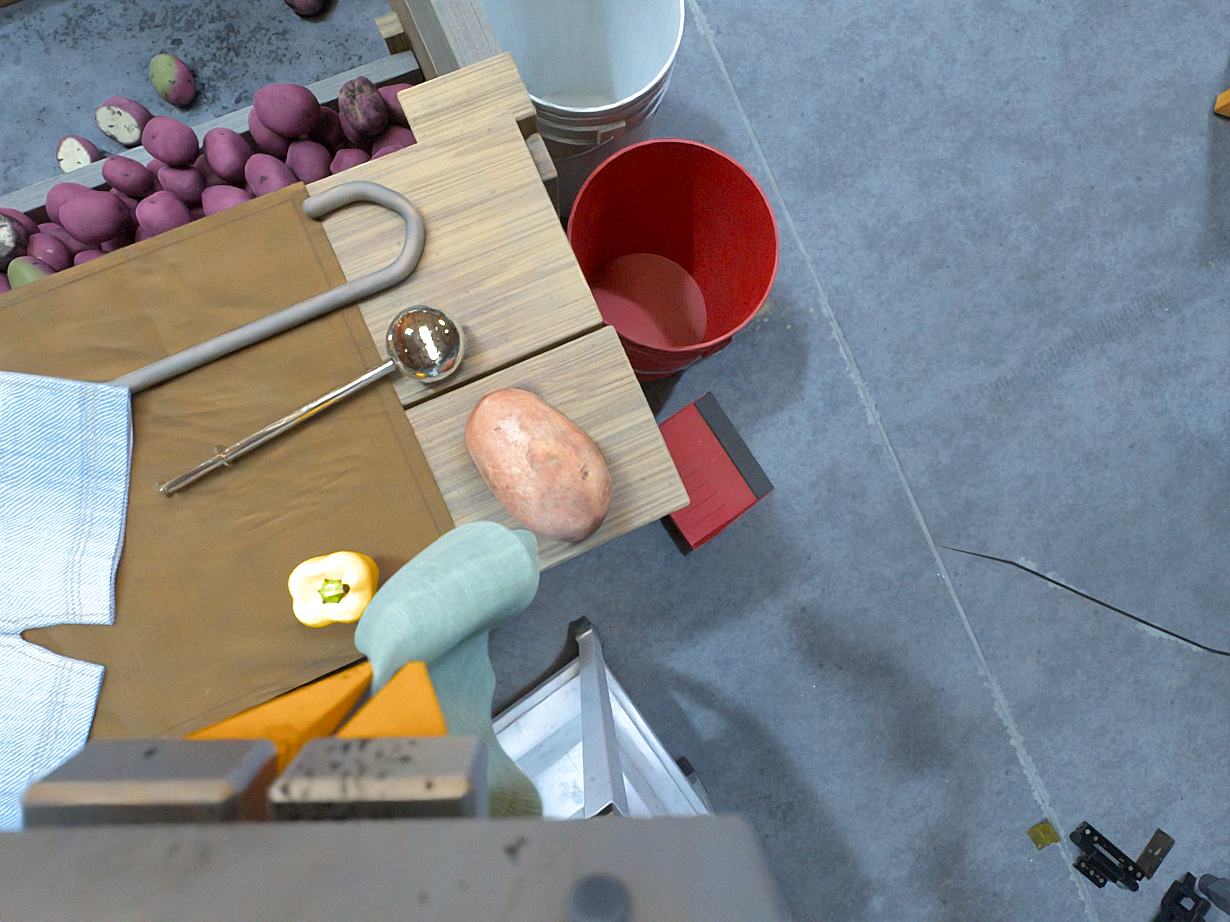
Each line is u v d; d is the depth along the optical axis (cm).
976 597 120.4
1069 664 121.2
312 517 37.0
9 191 107.7
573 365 38.7
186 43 111.0
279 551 36.8
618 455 38.8
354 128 86.3
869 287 120.8
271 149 89.0
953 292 121.9
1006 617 120.7
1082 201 124.7
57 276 36.2
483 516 38.0
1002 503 121.1
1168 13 127.8
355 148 95.2
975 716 119.1
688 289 116.3
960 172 122.8
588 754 59.9
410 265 37.2
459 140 38.6
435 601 13.5
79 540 35.4
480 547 15.2
